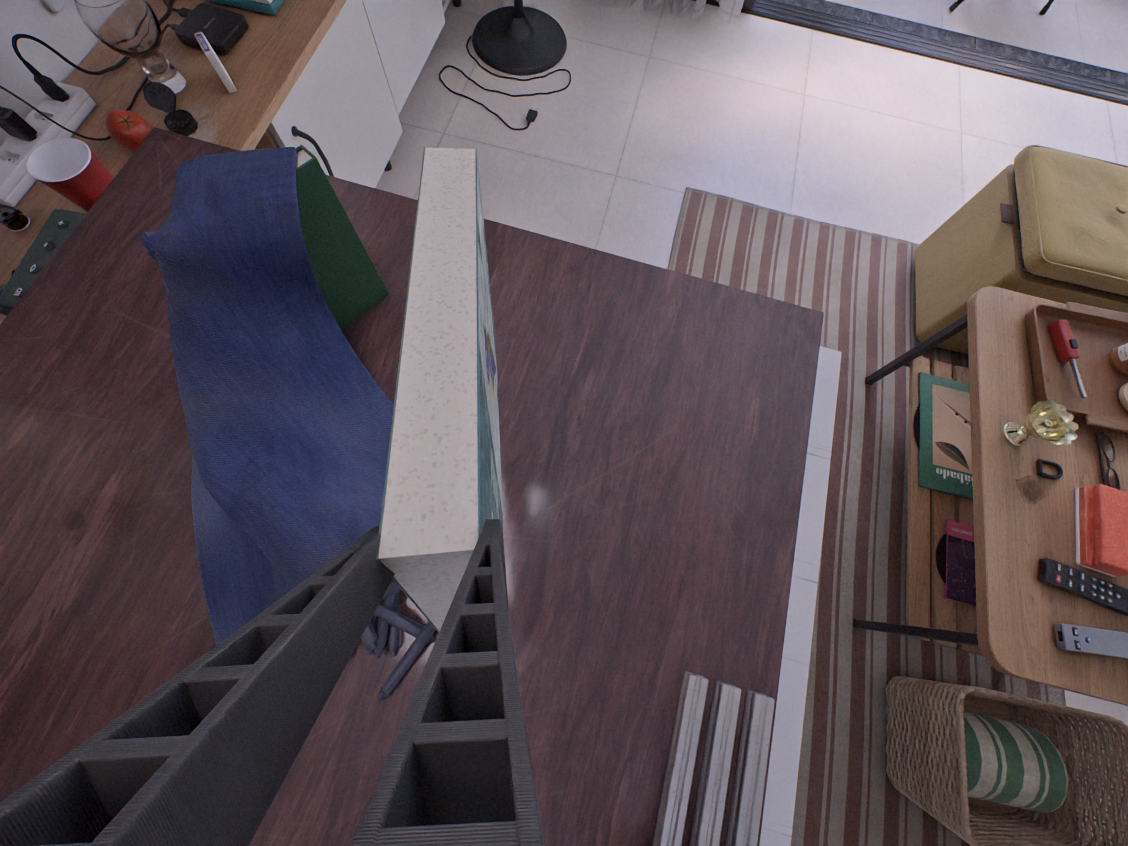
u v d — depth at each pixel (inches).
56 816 2.39
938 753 37.31
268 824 16.27
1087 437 36.45
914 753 39.66
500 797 2.59
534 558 19.61
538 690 18.11
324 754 17.01
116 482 19.42
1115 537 32.18
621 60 69.50
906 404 54.59
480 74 66.70
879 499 50.78
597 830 16.85
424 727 2.54
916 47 74.60
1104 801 36.93
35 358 20.81
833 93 70.37
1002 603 32.03
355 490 18.92
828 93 70.29
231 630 17.98
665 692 18.38
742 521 20.68
